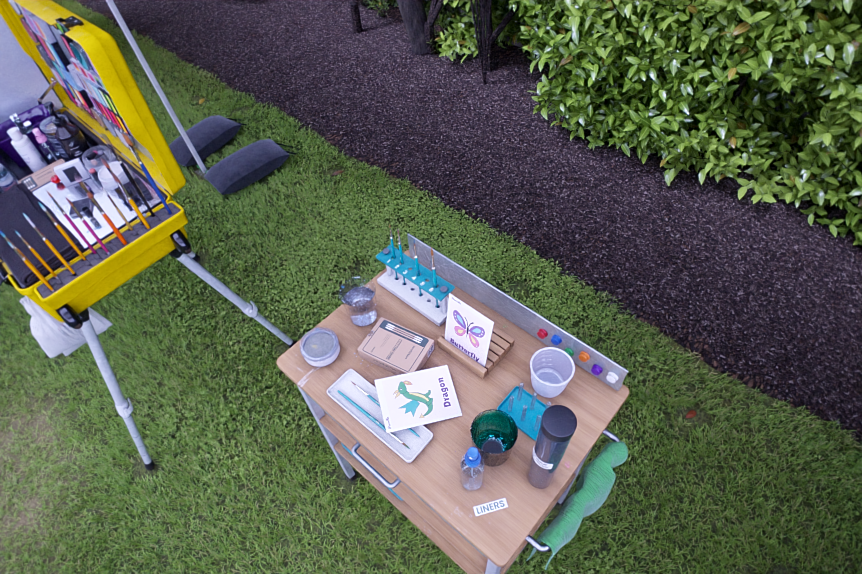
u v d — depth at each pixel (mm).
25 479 1689
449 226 2346
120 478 1677
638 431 1696
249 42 3595
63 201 1283
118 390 1442
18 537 1568
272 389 1850
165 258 2292
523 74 3136
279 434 1762
